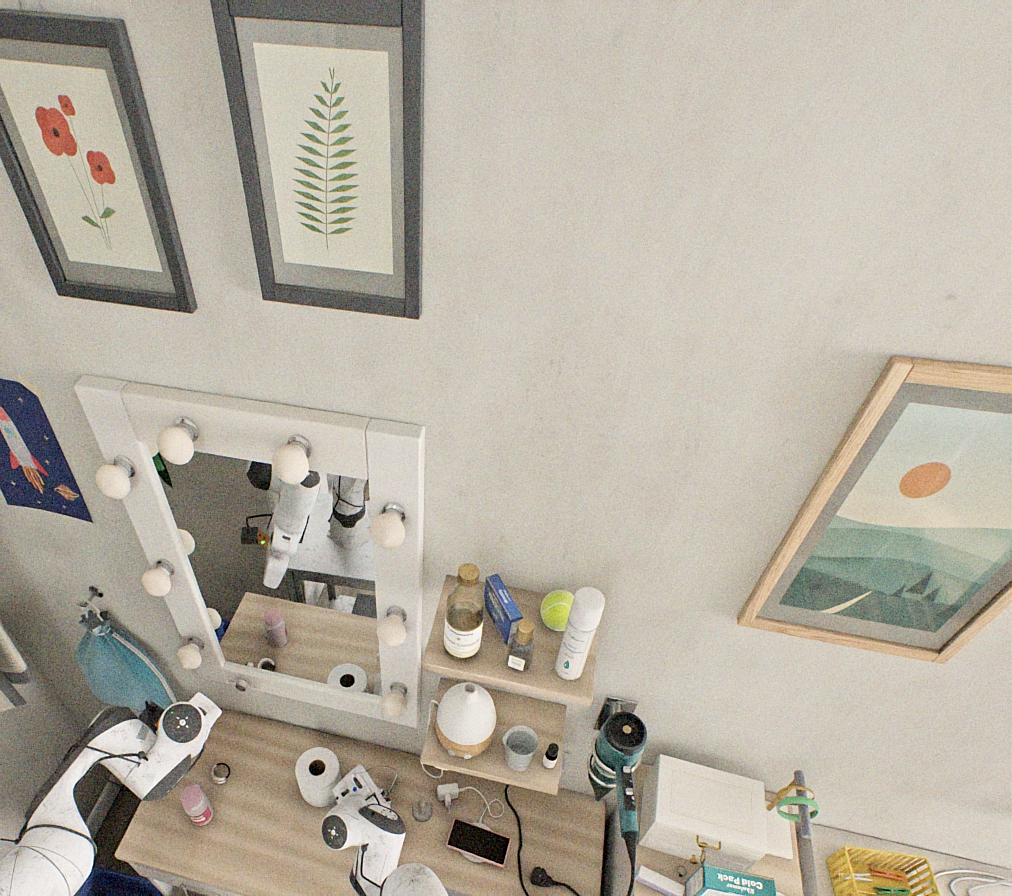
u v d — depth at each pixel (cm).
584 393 87.1
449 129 68.9
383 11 61.8
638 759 128.2
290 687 158.4
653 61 61.0
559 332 81.9
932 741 120.0
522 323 82.2
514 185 71.2
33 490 132.7
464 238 76.5
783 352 76.8
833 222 66.5
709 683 123.9
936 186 62.7
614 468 94.5
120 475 110.4
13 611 173.8
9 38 71.9
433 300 83.0
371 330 88.2
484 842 157.6
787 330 75.0
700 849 131.2
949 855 146.3
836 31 56.9
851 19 56.2
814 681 116.2
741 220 68.3
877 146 61.6
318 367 94.6
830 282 70.4
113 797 248.3
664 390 83.9
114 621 163.9
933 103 58.7
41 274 94.7
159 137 76.9
